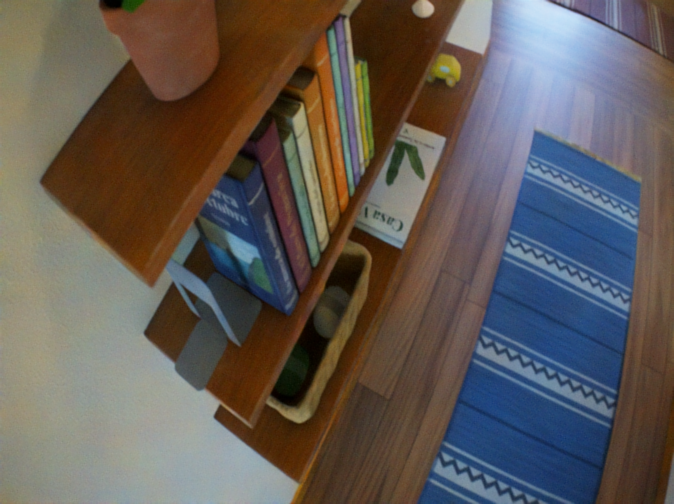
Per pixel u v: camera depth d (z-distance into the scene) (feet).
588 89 7.721
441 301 6.047
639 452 4.515
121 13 1.043
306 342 2.998
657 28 8.661
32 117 1.210
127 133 1.316
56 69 1.253
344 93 1.900
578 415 4.952
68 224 1.487
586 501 4.401
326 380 2.794
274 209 1.655
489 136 7.369
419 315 5.994
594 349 5.324
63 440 1.635
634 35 8.521
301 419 2.624
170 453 2.472
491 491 4.729
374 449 5.213
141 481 2.248
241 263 1.893
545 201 6.577
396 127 2.467
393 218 3.375
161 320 2.061
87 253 1.614
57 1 1.162
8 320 1.273
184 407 2.515
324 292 2.992
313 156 1.805
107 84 1.497
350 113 1.991
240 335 1.972
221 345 1.958
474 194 6.827
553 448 4.824
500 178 6.914
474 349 5.633
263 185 1.535
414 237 6.406
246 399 1.827
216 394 1.851
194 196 1.153
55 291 1.485
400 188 3.501
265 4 1.558
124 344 1.937
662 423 4.601
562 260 6.046
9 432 1.319
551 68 8.095
